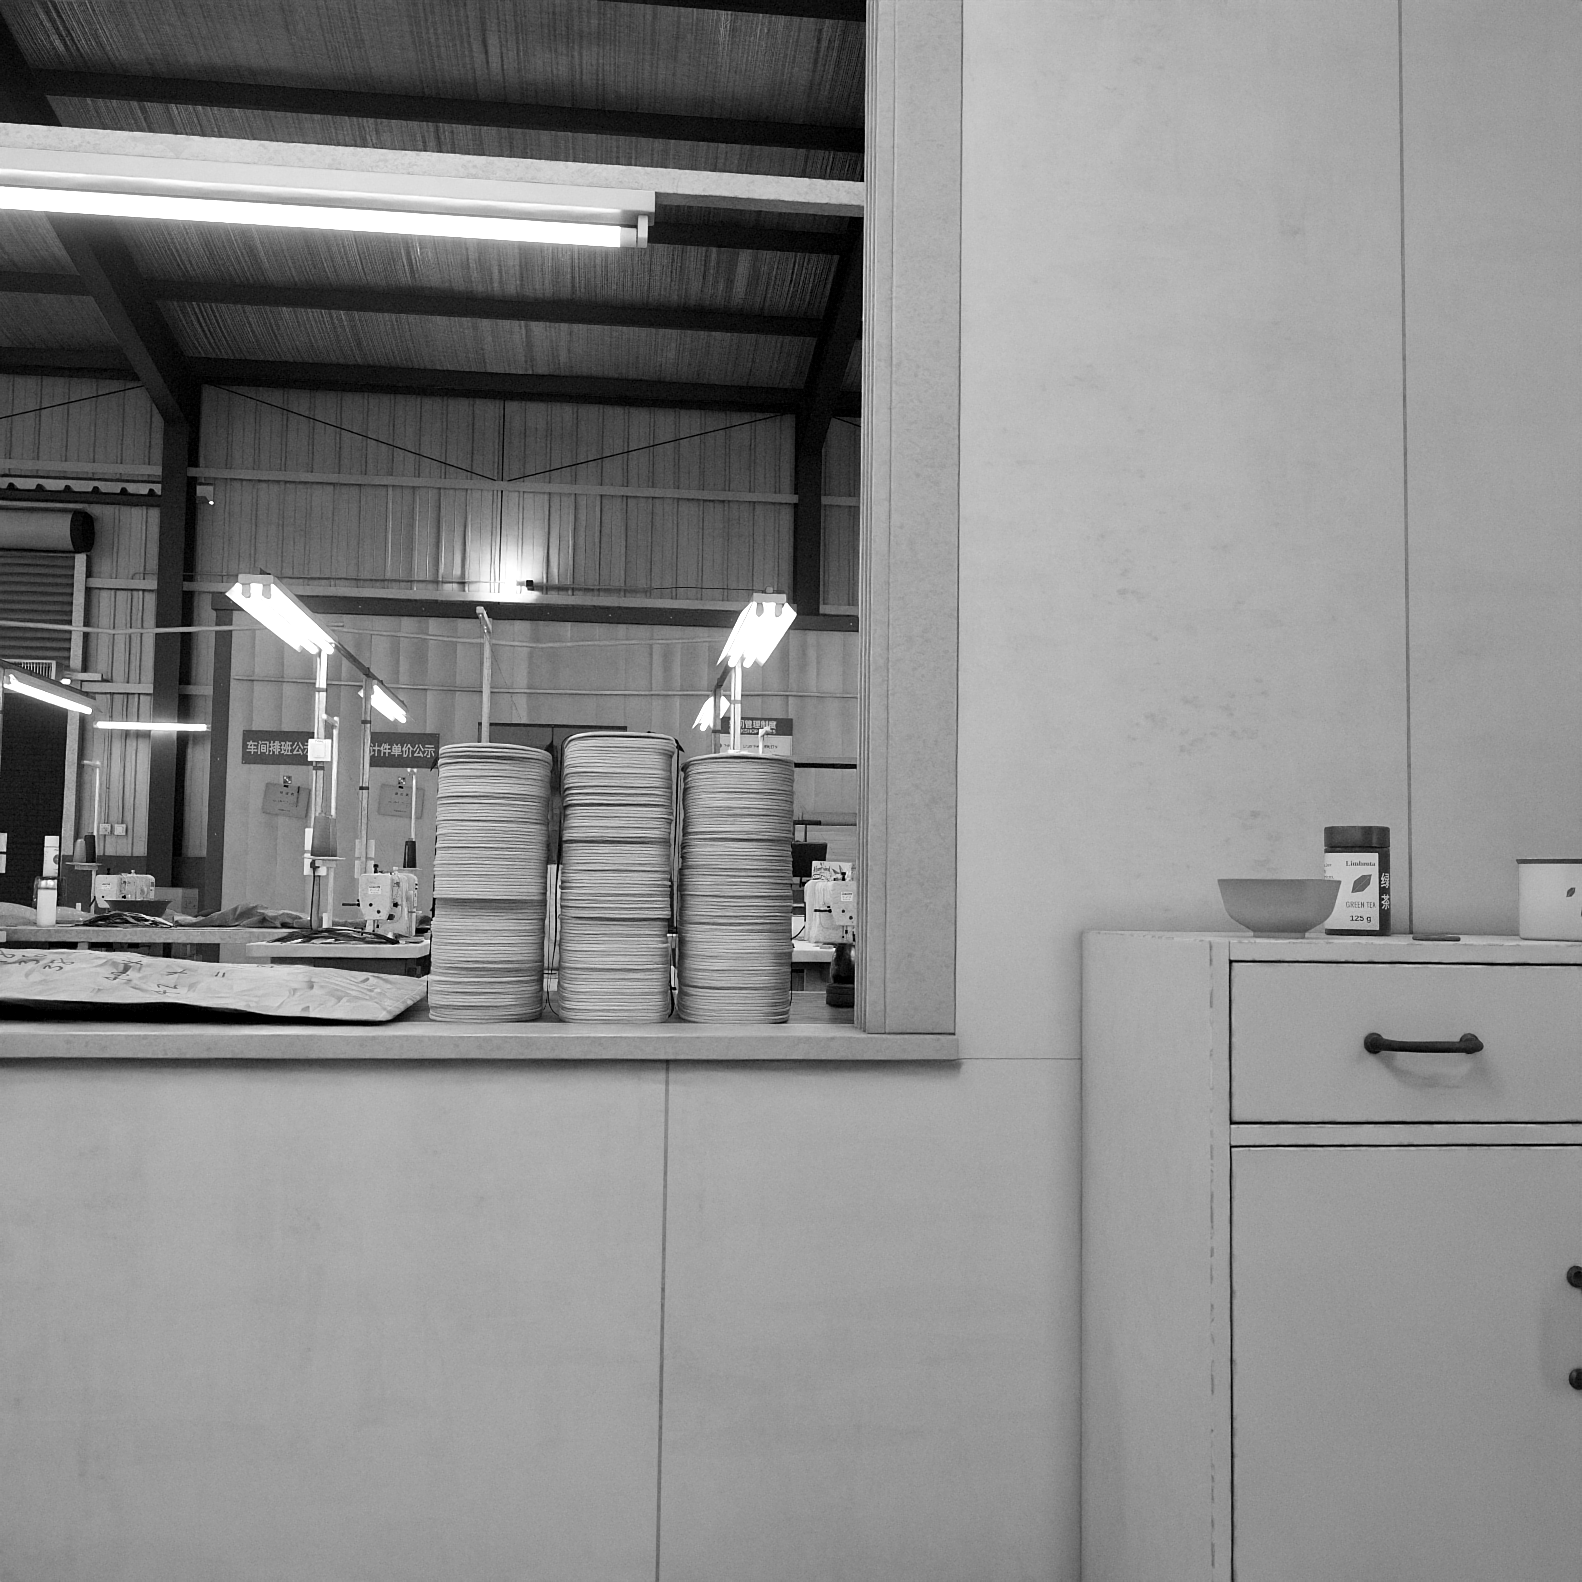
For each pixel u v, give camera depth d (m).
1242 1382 1.515
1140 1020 1.736
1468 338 2.077
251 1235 1.820
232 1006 1.909
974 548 1.978
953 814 1.948
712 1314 1.877
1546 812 2.046
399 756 10.583
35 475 13.345
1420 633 2.042
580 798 2.061
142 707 13.206
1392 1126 1.550
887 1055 1.902
